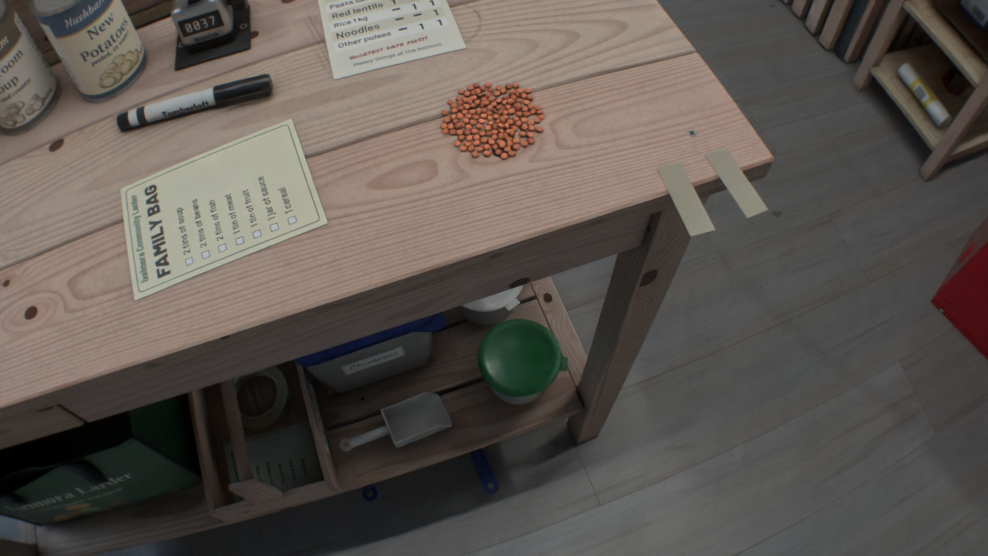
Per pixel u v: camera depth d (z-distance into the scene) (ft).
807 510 3.554
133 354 1.317
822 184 4.728
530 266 1.802
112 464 2.437
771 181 4.741
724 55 5.405
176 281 1.402
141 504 2.994
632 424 3.877
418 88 1.671
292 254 1.436
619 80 1.677
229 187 1.527
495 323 3.502
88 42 1.521
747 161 1.546
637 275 2.053
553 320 3.505
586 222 1.483
